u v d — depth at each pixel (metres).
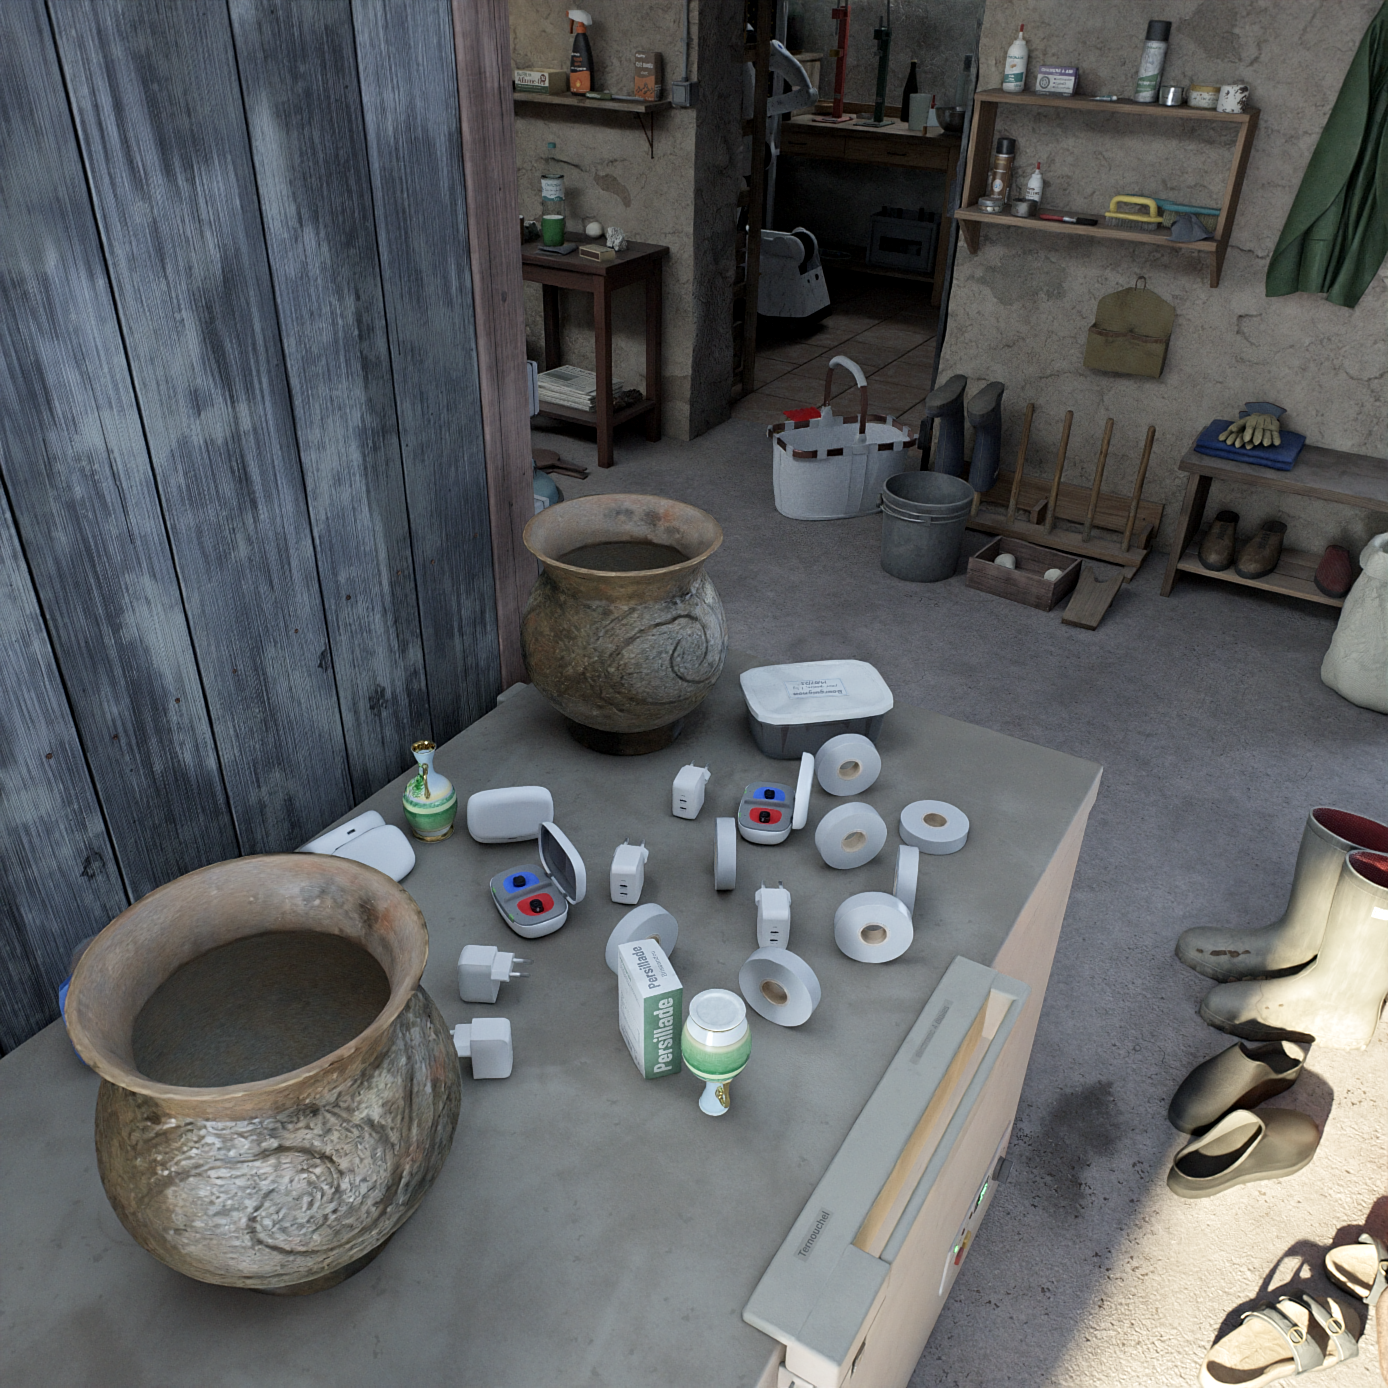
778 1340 0.886
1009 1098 1.734
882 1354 1.387
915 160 6.453
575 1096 1.069
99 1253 0.934
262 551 1.292
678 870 1.329
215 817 1.346
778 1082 1.087
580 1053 1.110
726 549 4.040
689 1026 1.007
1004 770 1.502
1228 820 2.848
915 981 1.195
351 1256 0.839
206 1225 0.782
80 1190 0.979
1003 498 4.269
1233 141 3.461
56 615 1.106
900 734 1.564
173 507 1.179
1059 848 1.388
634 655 1.380
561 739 1.538
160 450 1.148
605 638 1.378
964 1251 1.816
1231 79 3.390
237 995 0.984
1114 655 3.495
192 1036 0.969
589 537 1.511
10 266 0.979
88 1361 0.864
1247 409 3.655
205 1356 0.869
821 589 3.807
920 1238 1.376
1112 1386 1.727
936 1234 1.485
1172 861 2.717
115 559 1.142
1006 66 3.587
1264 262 3.552
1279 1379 1.740
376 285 1.322
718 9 4.172
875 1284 0.915
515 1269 0.930
